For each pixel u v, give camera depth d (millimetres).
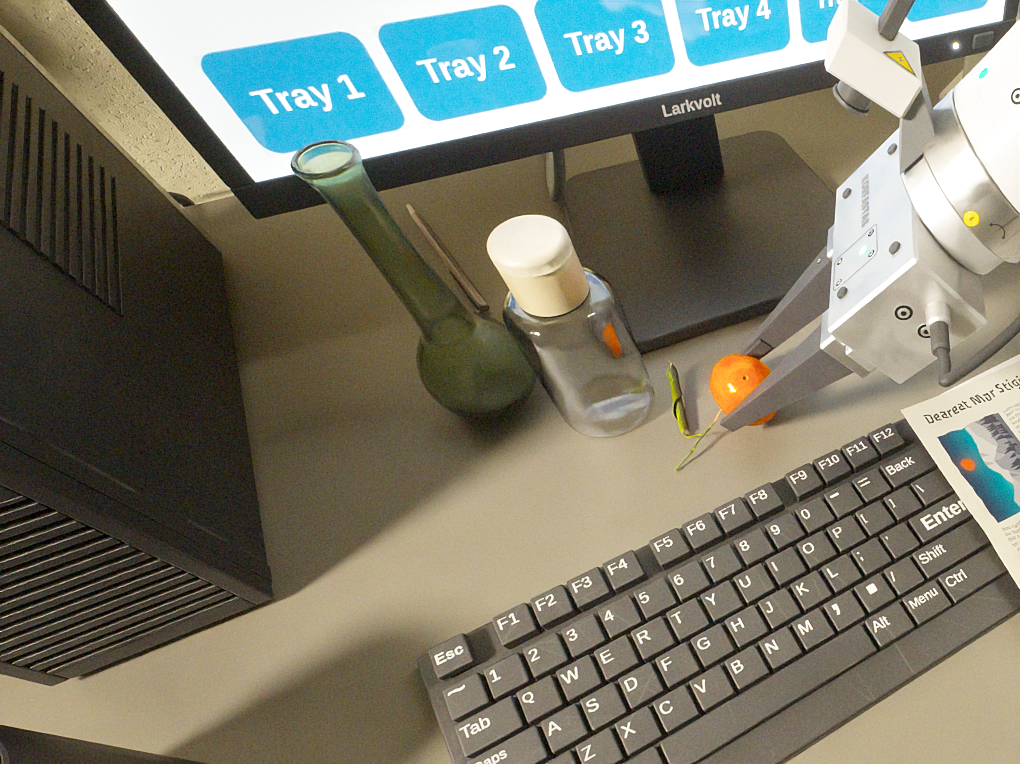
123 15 284
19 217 301
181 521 315
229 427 386
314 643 351
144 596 317
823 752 340
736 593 357
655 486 410
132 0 282
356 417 420
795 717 338
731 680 344
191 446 346
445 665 327
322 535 381
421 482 401
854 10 262
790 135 592
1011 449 412
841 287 313
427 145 368
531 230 328
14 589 280
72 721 325
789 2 402
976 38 472
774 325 411
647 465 416
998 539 378
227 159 333
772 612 354
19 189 309
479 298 466
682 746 320
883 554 374
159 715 329
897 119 614
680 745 320
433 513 391
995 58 268
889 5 258
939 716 352
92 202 358
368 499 393
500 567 378
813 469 395
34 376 272
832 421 442
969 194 282
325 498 392
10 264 287
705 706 329
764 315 484
